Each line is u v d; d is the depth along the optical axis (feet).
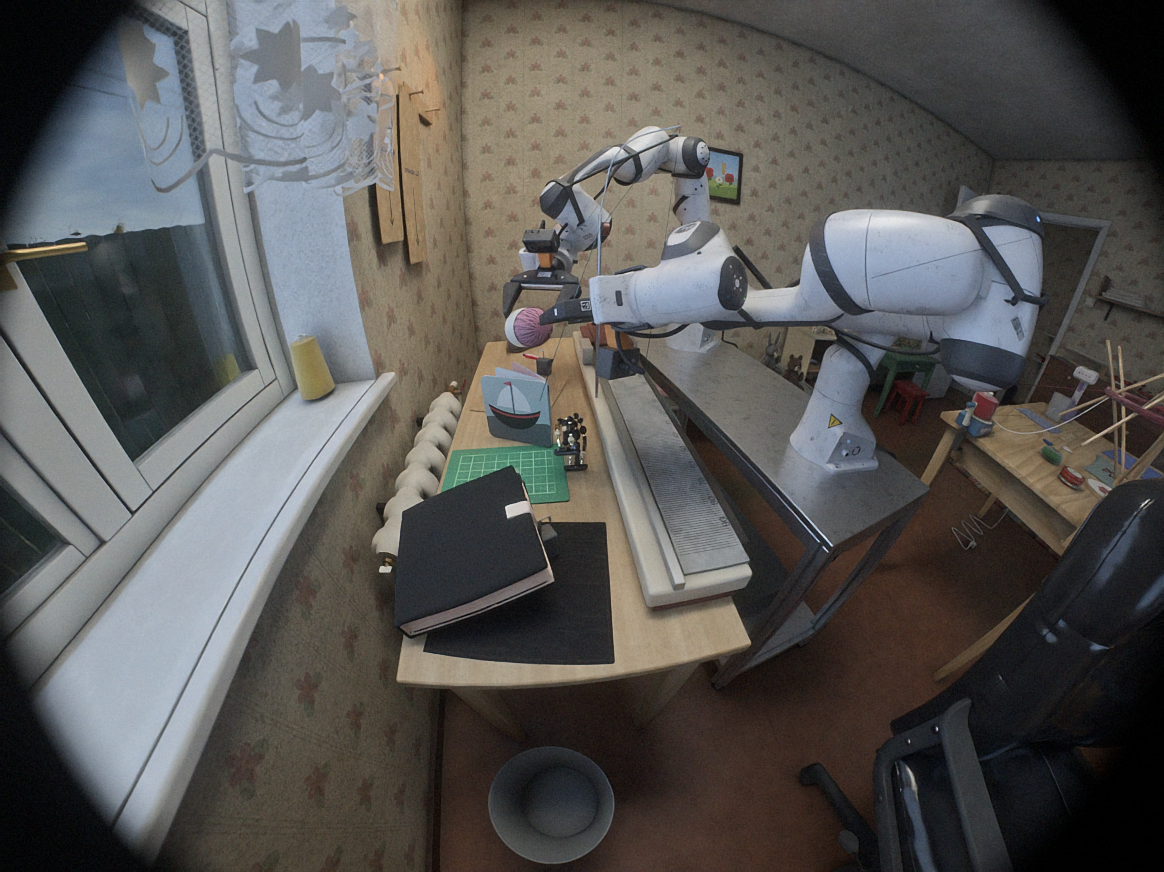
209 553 0.981
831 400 1.989
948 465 5.821
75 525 0.578
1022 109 2.800
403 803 1.465
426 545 1.484
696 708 2.752
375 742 1.491
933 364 6.925
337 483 1.839
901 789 0.909
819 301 1.117
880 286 0.837
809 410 2.193
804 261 1.077
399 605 1.241
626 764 2.315
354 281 2.060
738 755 2.285
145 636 0.599
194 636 0.677
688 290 1.317
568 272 2.393
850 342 1.908
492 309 6.568
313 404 2.134
